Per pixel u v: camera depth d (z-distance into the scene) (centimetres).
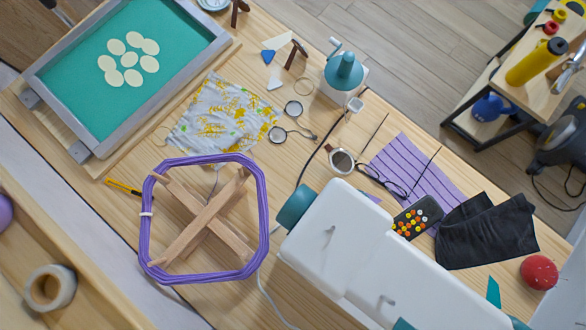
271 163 74.5
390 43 166.1
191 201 68.2
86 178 73.5
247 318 66.6
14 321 28.5
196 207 67.9
